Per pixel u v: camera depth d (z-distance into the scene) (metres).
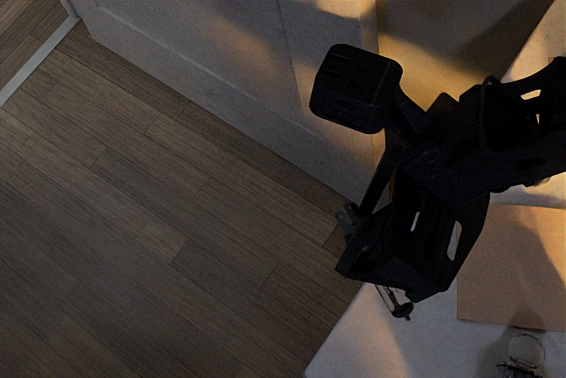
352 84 0.515
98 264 1.819
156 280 1.764
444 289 0.490
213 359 1.641
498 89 0.505
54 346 1.742
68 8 2.207
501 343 0.822
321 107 0.519
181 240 1.800
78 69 2.138
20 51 2.224
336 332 0.869
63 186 1.954
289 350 1.613
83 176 1.955
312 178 1.800
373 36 1.233
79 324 1.754
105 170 1.948
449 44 1.381
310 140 1.643
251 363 1.618
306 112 1.569
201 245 1.781
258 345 1.634
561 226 0.865
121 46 2.045
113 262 1.813
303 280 1.682
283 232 1.749
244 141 1.894
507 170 0.474
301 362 1.595
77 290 1.798
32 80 2.157
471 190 0.515
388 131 1.747
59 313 1.780
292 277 1.691
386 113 0.507
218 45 1.607
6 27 2.286
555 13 1.009
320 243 1.715
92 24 2.075
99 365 1.694
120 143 1.979
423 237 0.506
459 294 0.852
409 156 0.522
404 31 1.441
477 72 1.389
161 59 1.906
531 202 0.891
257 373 1.605
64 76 2.137
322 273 1.680
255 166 1.852
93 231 1.868
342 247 1.699
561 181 0.895
